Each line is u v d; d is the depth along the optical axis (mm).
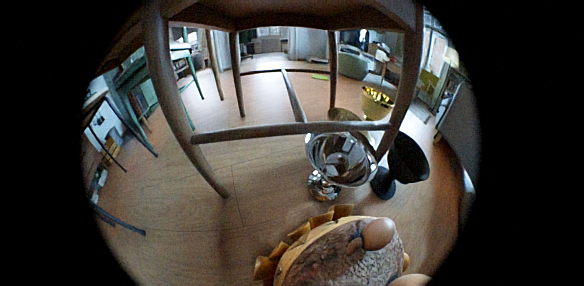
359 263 63
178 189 284
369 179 154
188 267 118
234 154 385
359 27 119
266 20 220
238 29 233
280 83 820
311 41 1527
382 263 51
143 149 420
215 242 194
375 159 180
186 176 321
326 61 1512
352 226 103
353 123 150
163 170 329
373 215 220
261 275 90
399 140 230
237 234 218
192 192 284
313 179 307
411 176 136
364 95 281
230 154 386
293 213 259
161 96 78
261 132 145
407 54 59
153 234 144
